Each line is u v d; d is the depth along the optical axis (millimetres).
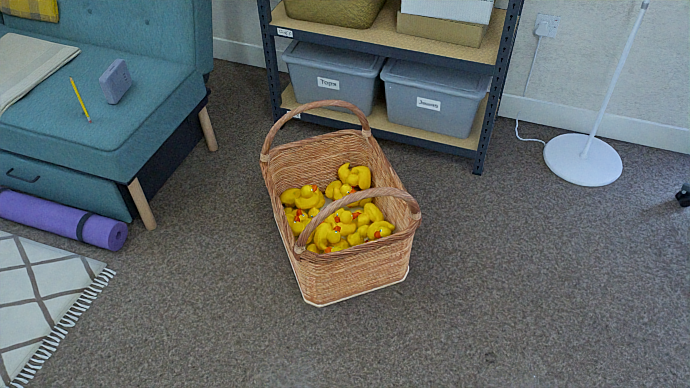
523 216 2017
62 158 1788
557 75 2213
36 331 1708
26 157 1921
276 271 1861
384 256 1668
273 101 2274
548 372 1601
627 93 2163
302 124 2399
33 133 1753
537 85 2274
